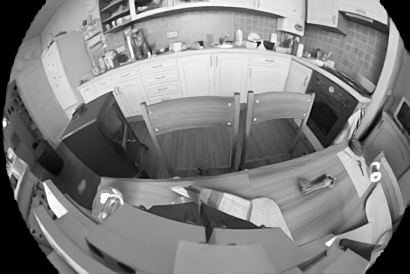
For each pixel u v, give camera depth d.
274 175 0.254
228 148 1.234
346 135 0.643
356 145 0.253
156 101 1.401
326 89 0.776
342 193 0.172
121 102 1.308
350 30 0.429
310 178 0.231
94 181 0.883
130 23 0.939
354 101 0.492
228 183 0.250
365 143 0.579
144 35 1.210
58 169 0.793
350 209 0.130
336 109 0.665
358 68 0.556
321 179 0.221
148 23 1.102
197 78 1.277
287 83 1.378
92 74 1.067
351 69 0.662
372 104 0.425
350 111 0.547
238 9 1.045
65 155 1.080
